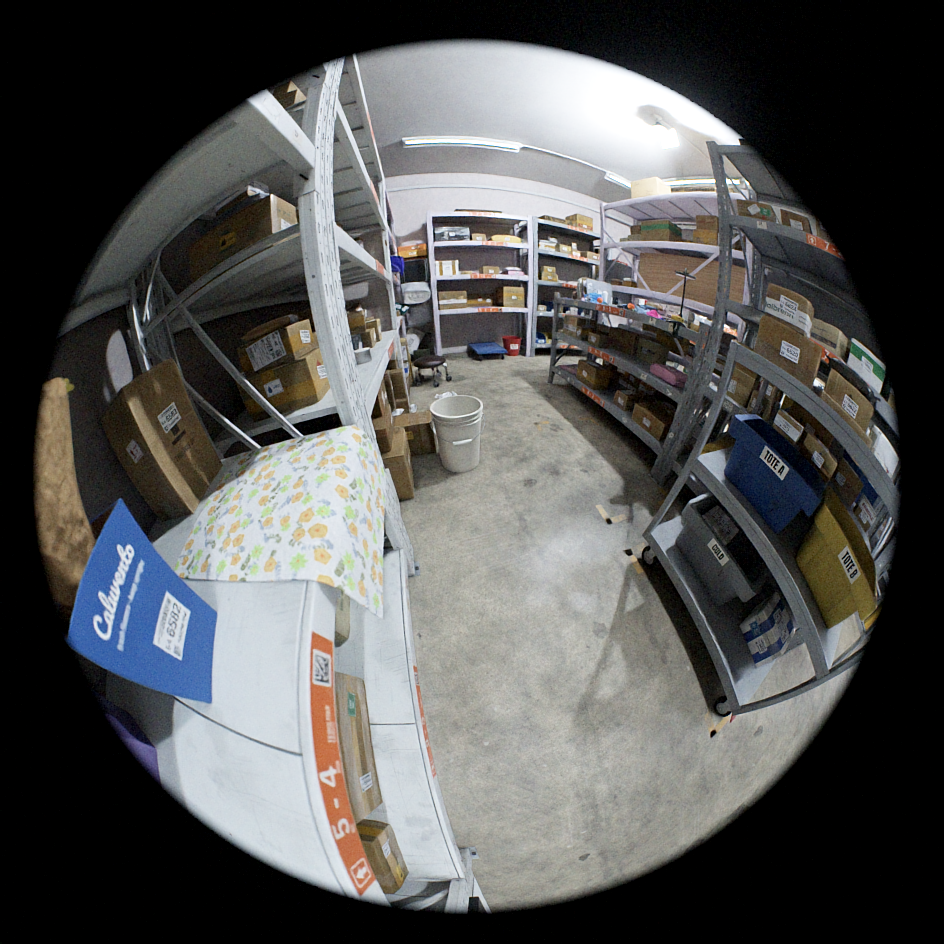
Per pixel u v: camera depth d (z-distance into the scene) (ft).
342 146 0.645
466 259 8.525
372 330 3.776
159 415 0.672
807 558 0.592
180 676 0.217
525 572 3.015
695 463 1.833
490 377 8.406
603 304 4.537
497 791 1.027
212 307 1.336
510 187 6.063
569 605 2.608
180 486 0.869
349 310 3.902
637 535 3.245
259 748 0.236
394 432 4.028
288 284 2.327
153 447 0.637
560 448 5.012
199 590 0.610
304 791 0.175
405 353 6.455
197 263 0.648
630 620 2.311
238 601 0.625
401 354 6.212
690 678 1.486
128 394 0.384
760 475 1.194
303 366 1.743
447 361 10.317
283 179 0.842
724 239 0.979
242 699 0.349
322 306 1.060
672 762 0.730
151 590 0.261
